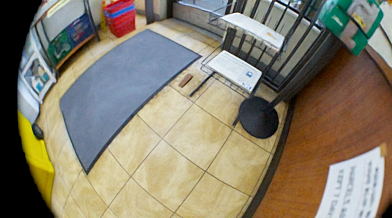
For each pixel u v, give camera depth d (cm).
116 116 62.2
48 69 34.6
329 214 12.9
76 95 57.6
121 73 79.2
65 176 24.1
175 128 69.0
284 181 44.4
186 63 97.0
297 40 72.3
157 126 67.0
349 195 11.5
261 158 69.2
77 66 70.8
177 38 114.8
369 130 16.1
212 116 78.1
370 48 19.0
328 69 57.5
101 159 46.0
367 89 21.6
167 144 63.1
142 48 97.9
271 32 49.6
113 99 67.1
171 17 138.7
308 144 46.0
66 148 35.7
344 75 39.3
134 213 36.2
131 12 92.2
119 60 85.4
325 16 23.1
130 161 52.2
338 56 49.0
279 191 42.0
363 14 10.3
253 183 60.0
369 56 21.5
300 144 52.2
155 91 78.3
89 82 67.2
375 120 14.6
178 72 90.8
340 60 46.0
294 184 37.1
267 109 73.5
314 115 53.9
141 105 70.8
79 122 49.8
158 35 112.4
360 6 9.6
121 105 66.8
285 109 93.9
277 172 54.8
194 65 98.2
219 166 62.6
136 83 77.8
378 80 15.9
